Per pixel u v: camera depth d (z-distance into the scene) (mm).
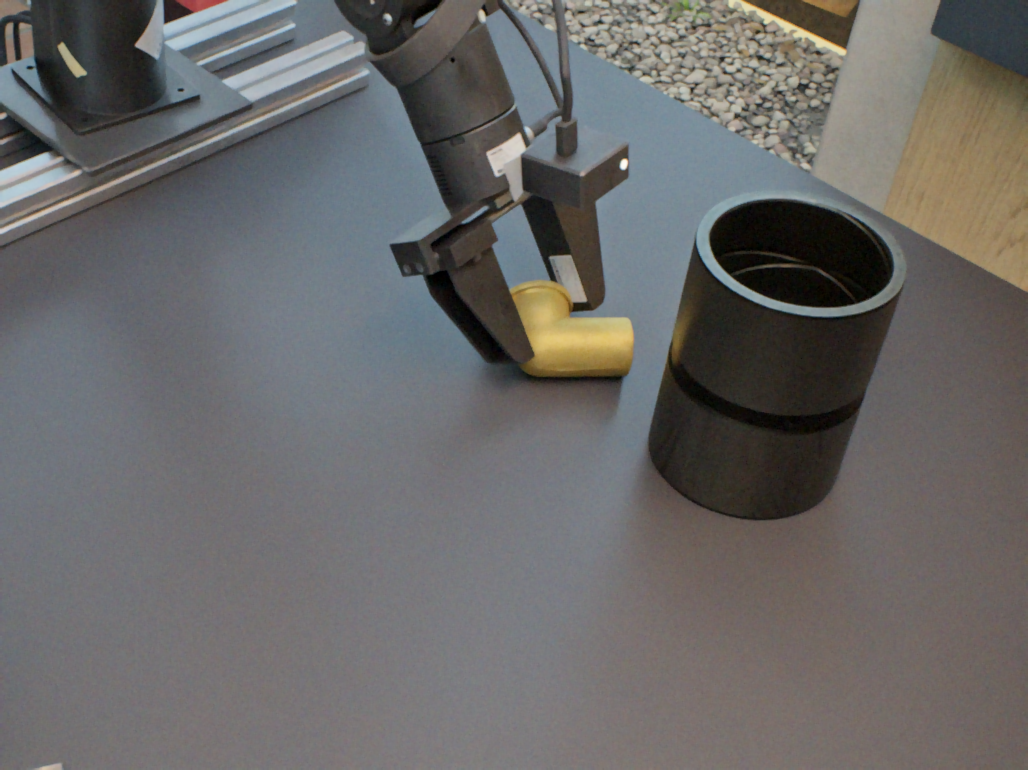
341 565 861
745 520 905
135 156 1053
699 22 2957
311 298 1017
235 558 859
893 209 1363
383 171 1120
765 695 819
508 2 2975
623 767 782
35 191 1025
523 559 873
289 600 841
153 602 834
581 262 975
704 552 886
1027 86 1235
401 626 834
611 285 1047
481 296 925
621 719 802
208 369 963
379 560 865
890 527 909
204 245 1047
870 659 841
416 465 918
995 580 886
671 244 1083
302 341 987
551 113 973
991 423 977
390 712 795
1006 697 830
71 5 1025
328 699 798
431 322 1009
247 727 783
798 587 873
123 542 862
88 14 1025
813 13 2986
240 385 955
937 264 1086
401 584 854
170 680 800
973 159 1292
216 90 1108
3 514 870
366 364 977
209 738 777
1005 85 1246
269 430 930
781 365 831
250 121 1128
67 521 870
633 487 918
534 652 828
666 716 805
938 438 965
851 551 894
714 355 849
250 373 963
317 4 1271
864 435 962
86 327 982
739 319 826
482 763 778
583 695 811
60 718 780
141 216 1064
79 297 1002
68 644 811
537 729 794
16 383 943
